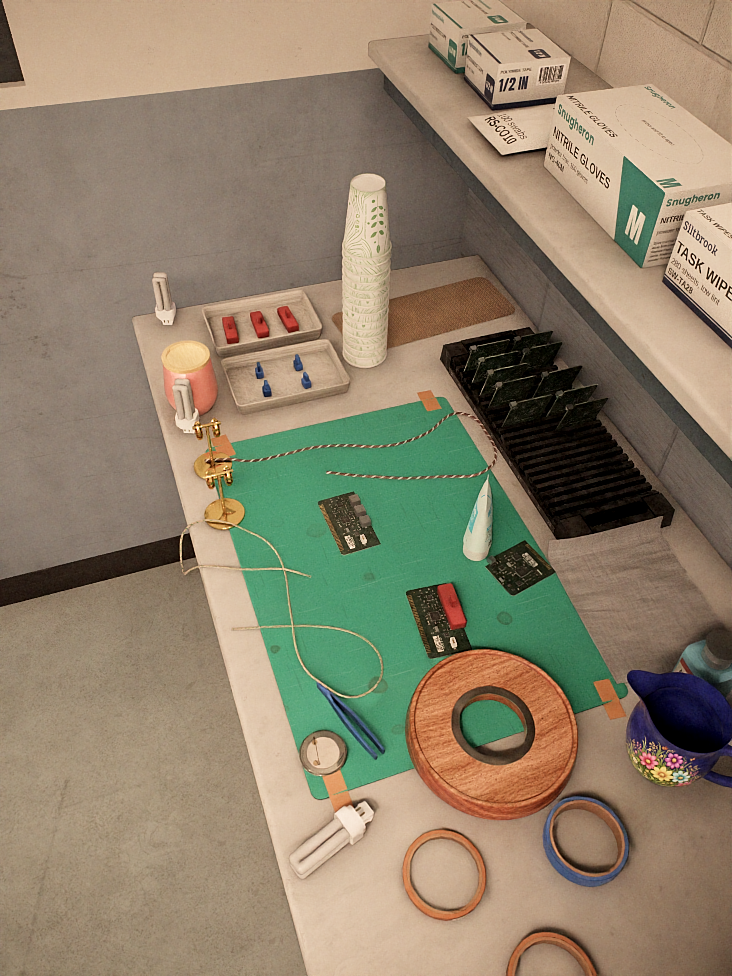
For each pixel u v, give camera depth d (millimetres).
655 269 871
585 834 927
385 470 1296
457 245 1805
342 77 1460
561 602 1135
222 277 1663
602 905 878
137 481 1982
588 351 1418
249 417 1374
